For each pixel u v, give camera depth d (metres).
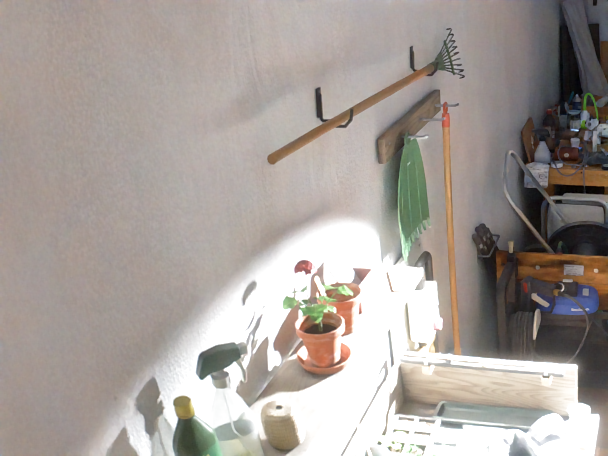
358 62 2.013
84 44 0.920
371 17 2.085
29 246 0.808
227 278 1.374
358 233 2.069
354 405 2.032
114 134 1.013
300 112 1.686
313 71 1.739
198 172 1.268
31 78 0.804
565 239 4.052
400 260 2.388
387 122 2.266
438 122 2.804
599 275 3.606
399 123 2.313
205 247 1.296
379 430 2.113
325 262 1.848
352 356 1.628
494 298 3.905
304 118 1.710
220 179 1.348
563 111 5.240
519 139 4.424
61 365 0.857
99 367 0.953
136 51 1.058
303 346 1.650
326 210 1.851
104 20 0.963
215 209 1.331
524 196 4.659
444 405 2.316
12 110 0.767
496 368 2.217
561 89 6.129
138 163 1.081
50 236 0.857
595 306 3.441
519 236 4.554
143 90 1.087
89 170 0.953
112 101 1.004
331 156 1.870
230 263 1.388
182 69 1.198
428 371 2.231
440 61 2.556
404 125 2.341
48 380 0.820
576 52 5.862
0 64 0.734
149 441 1.066
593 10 6.020
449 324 3.040
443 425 2.241
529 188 4.824
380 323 1.767
